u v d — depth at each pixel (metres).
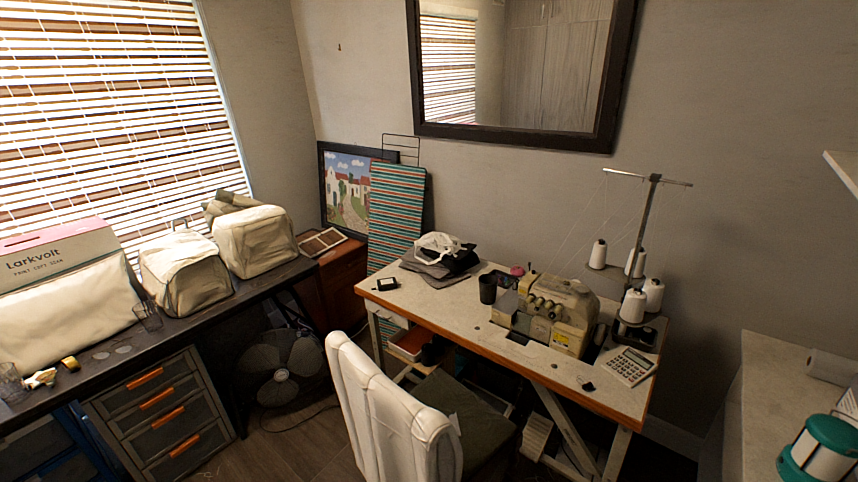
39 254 1.329
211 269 1.563
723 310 1.313
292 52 2.179
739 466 1.183
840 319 1.119
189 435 1.593
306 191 2.500
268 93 2.125
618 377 1.083
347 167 2.308
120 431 1.372
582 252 1.568
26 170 1.407
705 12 1.040
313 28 2.061
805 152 1.024
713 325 1.354
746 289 1.243
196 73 1.778
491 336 1.283
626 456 1.639
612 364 1.128
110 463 1.663
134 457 1.436
